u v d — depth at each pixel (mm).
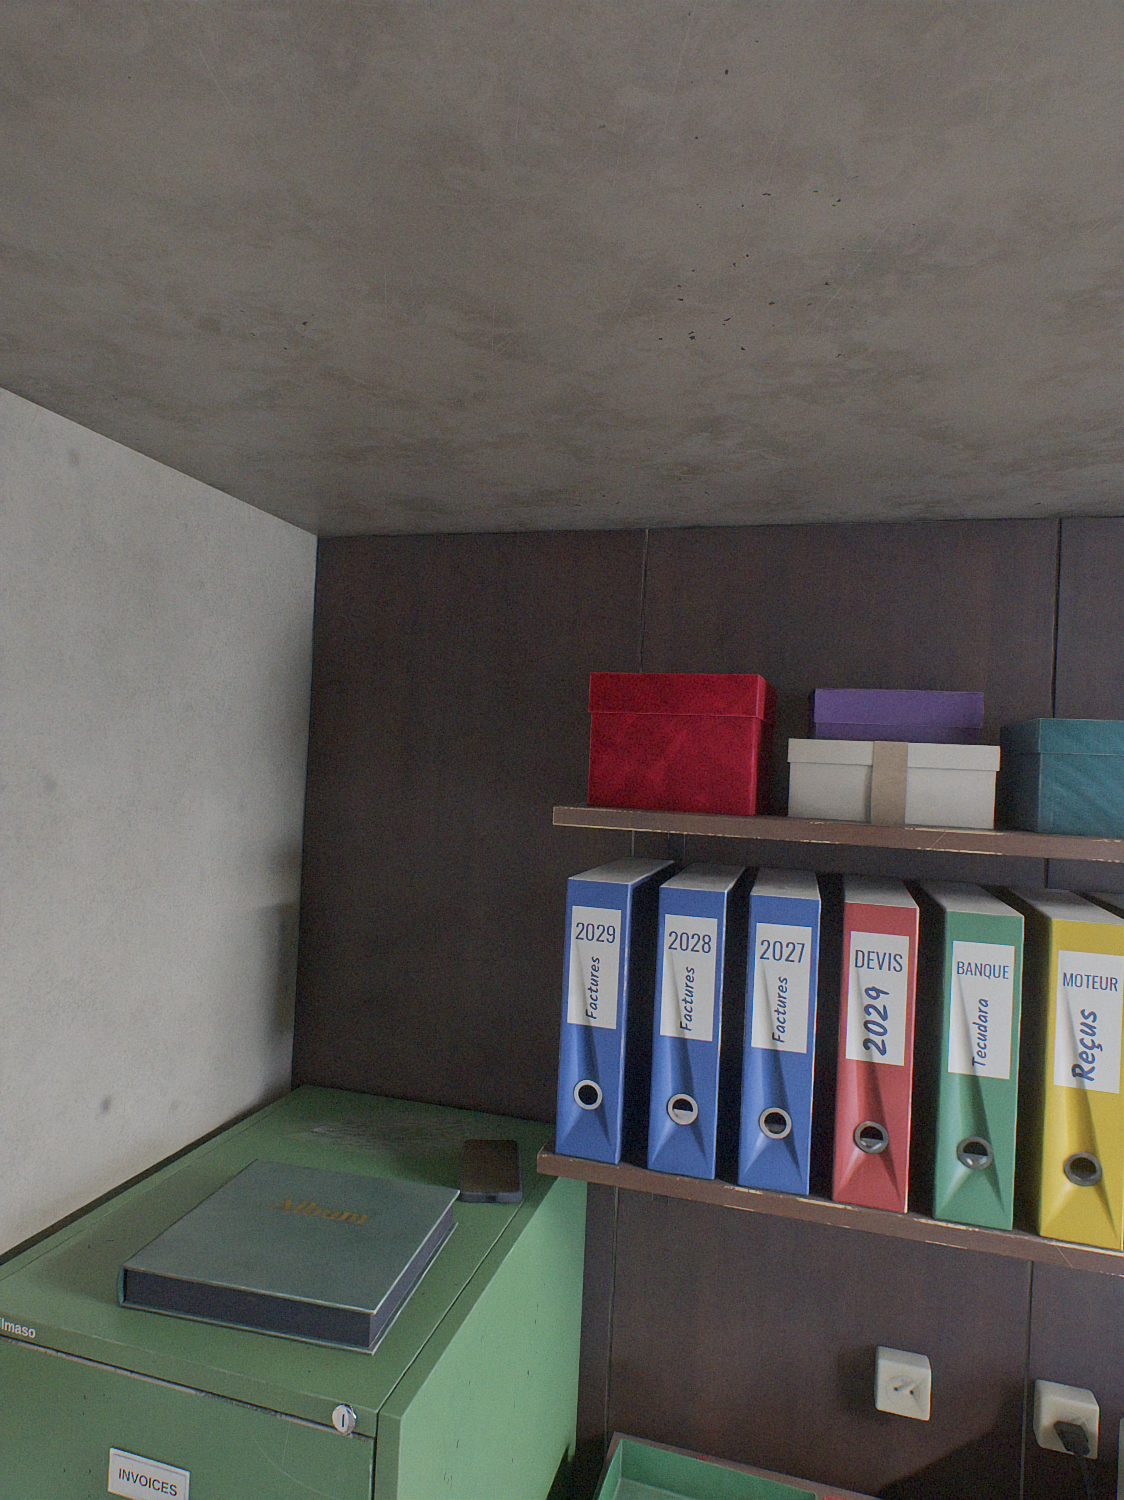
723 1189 993
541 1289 1113
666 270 644
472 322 734
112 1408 810
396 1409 743
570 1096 1049
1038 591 1195
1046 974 924
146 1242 974
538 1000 1368
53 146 540
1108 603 1172
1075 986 909
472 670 1411
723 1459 1263
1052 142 497
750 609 1297
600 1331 1329
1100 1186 898
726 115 488
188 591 1200
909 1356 1201
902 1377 1182
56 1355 828
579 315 714
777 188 547
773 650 1287
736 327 722
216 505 1247
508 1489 1016
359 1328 815
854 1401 1231
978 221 570
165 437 1044
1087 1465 1153
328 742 1477
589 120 497
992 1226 924
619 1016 1034
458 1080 1400
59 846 1013
